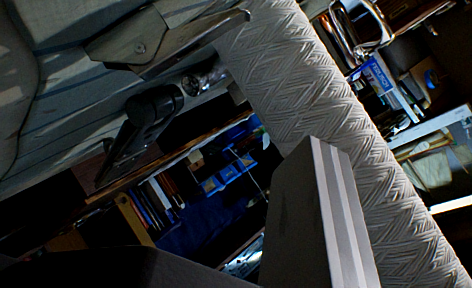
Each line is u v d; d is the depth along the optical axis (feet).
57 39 0.576
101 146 1.453
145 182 7.316
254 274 8.675
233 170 8.358
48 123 0.889
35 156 1.074
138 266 0.180
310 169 0.369
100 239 7.976
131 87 1.009
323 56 0.900
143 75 0.638
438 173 8.497
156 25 0.623
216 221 8.948
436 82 7.673
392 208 0.869
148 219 7.267
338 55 1.165
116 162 1.276
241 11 0.627
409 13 5.579
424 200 9.792
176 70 1.106
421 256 0.868
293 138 0.896
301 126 0.880
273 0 0.883
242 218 9.309
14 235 6.772
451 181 8.382
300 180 0.378
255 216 9.592
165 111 1.114
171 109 1.130
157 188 7.277
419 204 0.904
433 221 0.928
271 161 10.944
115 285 0.174
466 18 7.776
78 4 0.523
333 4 1.172
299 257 0.324
